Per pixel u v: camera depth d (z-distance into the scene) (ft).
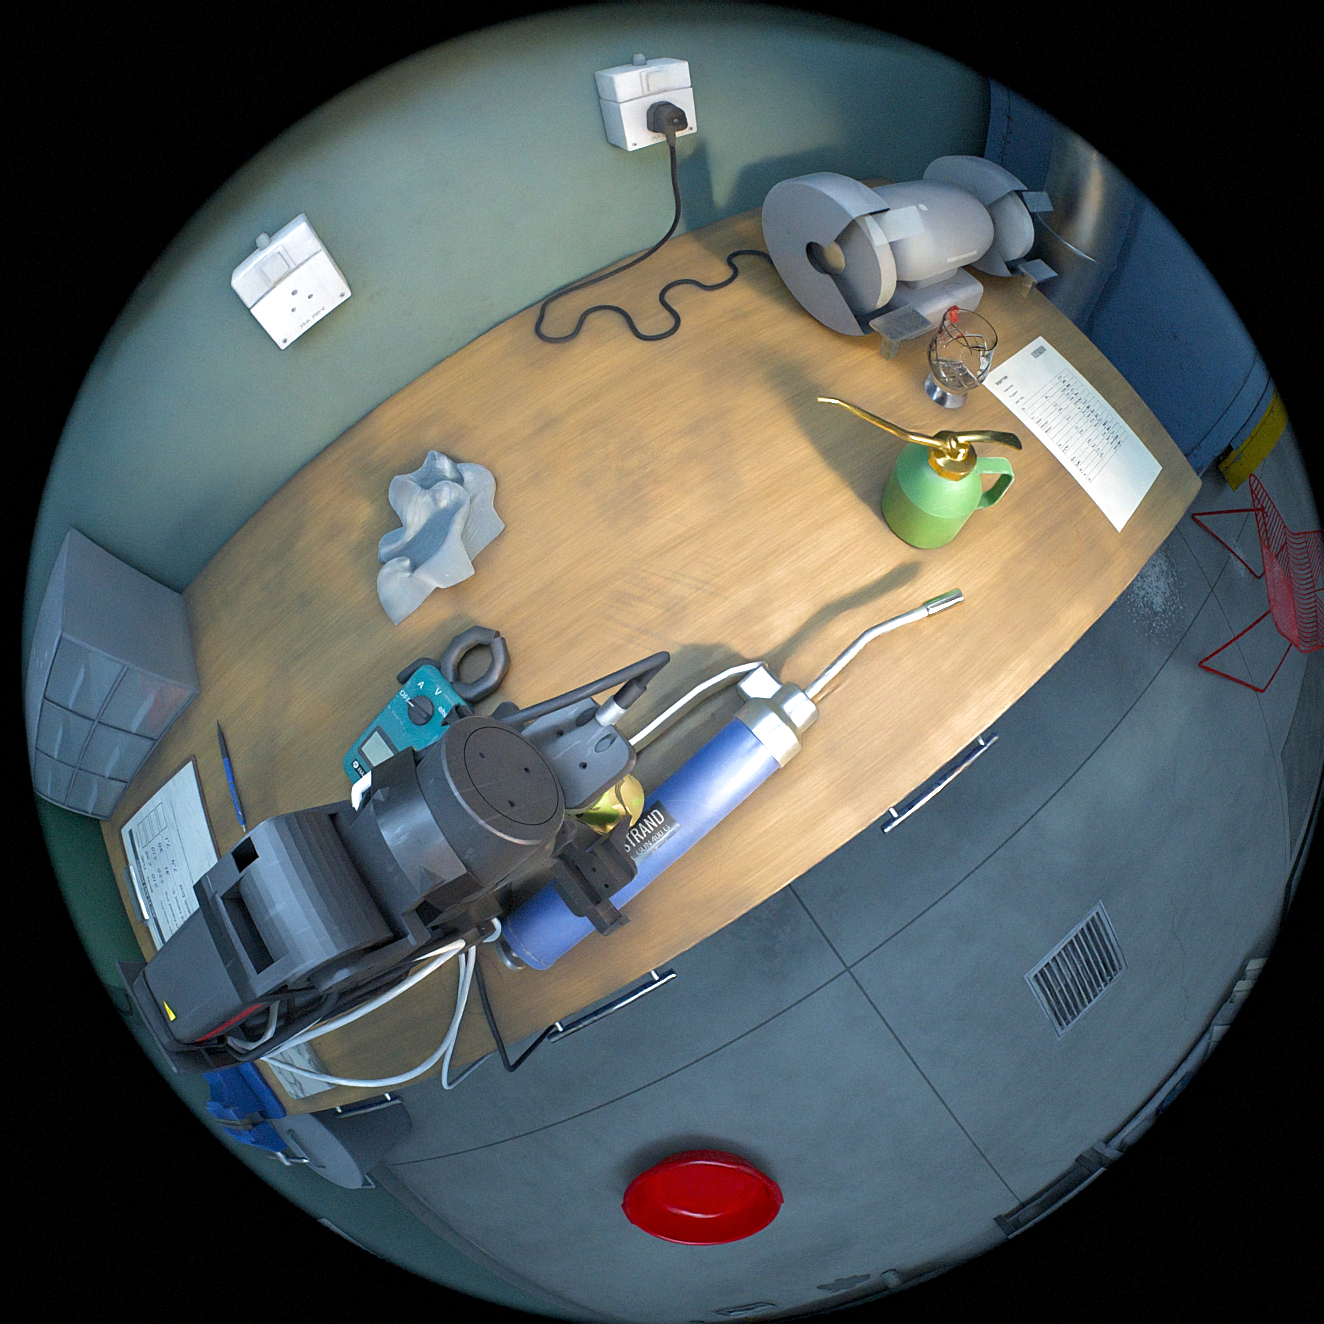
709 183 2.043
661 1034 4.178
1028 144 1.650
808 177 1.402
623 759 0.976
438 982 1.630
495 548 1.938
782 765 1.591
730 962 4.281
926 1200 3.410
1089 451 1.851
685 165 1.886
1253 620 4.363
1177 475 1.802
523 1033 1.577
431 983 1.630
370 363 1.969
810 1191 3.640
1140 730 4.332
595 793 0.982
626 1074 4.108
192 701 1.940
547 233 1.917
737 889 1.638
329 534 2.029
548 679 1.821
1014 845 4.265
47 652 0.995
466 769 0.757
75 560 1.163
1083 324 2.334
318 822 0.719
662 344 2.082
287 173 0.892
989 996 3.979
